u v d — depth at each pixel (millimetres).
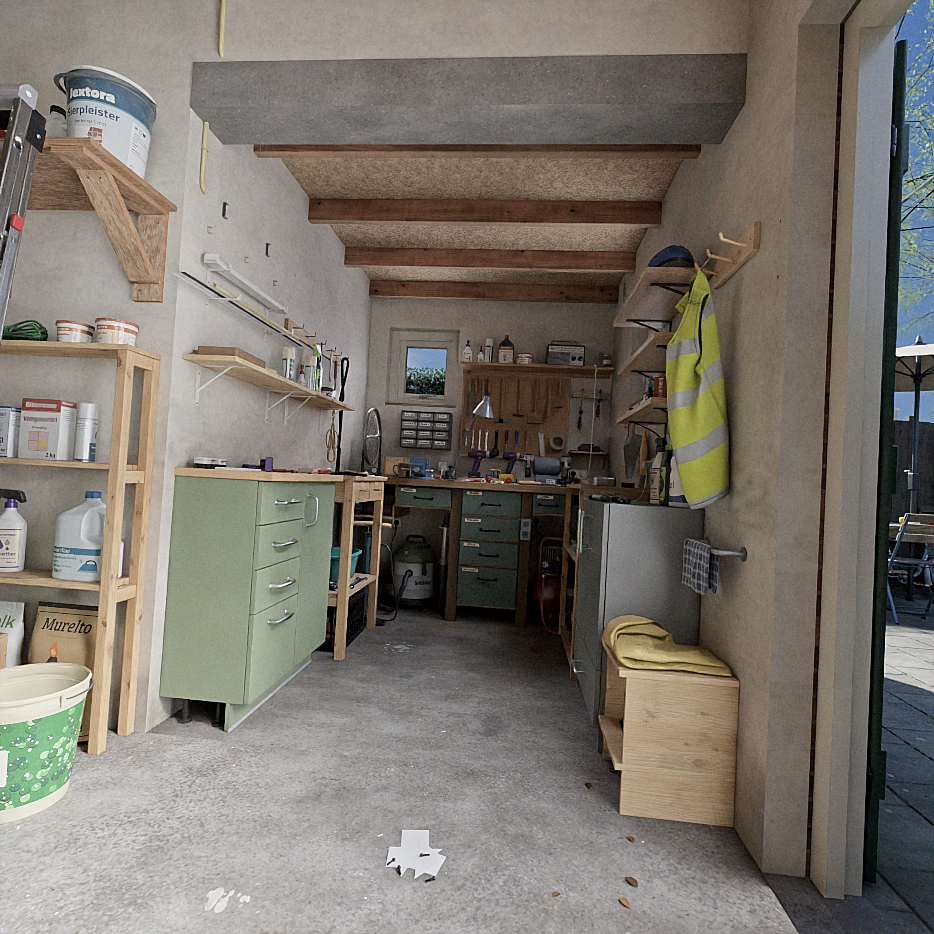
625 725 1518
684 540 1776
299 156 2313
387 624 3292
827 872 1238
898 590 5659
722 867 1322
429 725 1987
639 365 2316
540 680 2505
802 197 1354
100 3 1914
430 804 1508
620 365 3658
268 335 2524
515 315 4056
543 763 1764
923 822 1559
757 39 1625
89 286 1884
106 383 1867
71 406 1806
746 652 1467
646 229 3032
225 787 1532
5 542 1775
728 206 1790
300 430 2950
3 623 1778
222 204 2093
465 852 1323
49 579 1717
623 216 2741
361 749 1786
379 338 4147
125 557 1841
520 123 1852
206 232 2001
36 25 1935
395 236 3306
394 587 3295
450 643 2987
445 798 1541
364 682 2360
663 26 1728
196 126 1908
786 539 1332
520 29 1771
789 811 1312
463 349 4084
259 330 2437
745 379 1575
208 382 1989
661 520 1861
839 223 1330
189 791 1504
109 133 1649
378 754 1761
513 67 1765
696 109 1735
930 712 2394
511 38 1773
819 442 1332
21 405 1894
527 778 1669
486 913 1140
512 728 2002
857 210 1277
